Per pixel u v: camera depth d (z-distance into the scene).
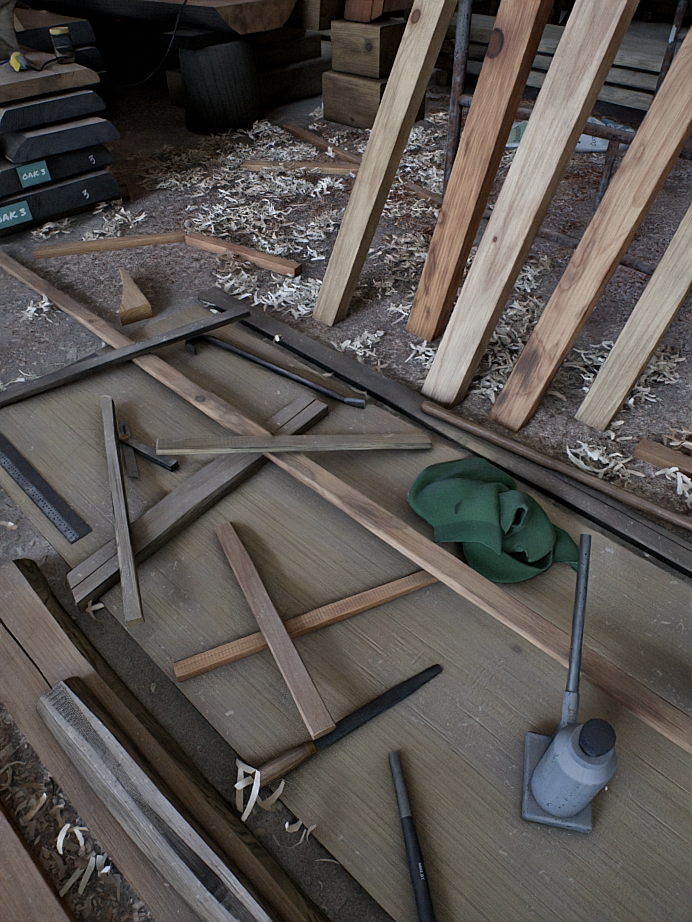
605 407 1.472
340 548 1.234
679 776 0.908
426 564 1.125
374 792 0.902
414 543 1.158
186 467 1.405
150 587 1.169
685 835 0.848
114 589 1.166
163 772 0.888
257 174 2.782
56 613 1.095
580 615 0.938
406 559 1.213
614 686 0.936
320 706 0.943
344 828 0.866
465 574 1.102
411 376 1.665
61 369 1.618
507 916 0.784
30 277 2.052
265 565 1.205
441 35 1.446
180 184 2.676
